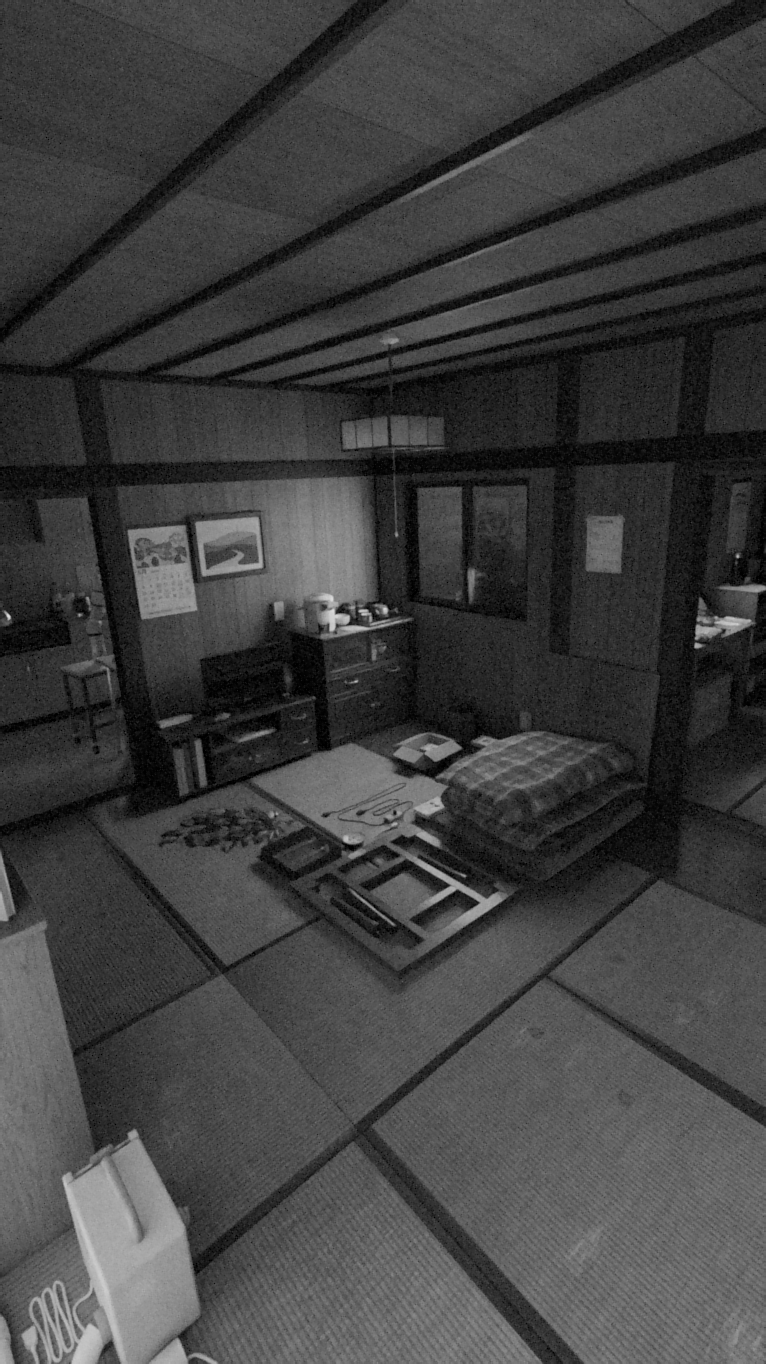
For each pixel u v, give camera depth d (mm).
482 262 1924
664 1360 1347
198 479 3852
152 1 834
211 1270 1536
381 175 1342
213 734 4276
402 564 4726
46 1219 1587
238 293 2130
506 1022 2192
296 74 961
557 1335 1393
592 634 3647
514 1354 1366
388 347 2873
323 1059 2082
